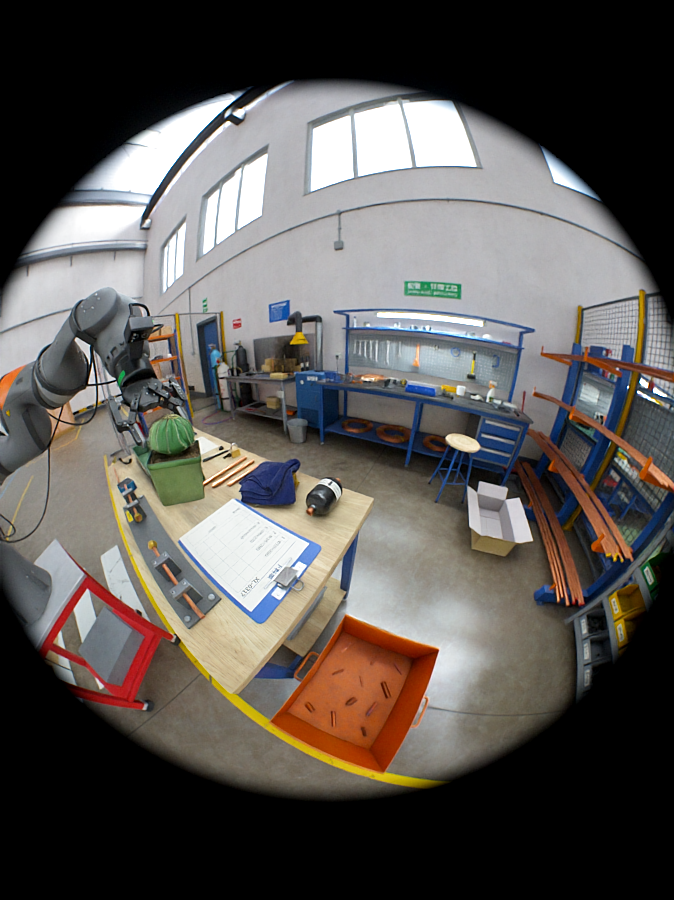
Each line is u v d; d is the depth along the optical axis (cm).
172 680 36.2
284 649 66.6
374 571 109.8
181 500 26.8
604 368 55.7
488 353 177.0
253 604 30.5
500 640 53.4
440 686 42.6
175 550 38.1
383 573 108.1
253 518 51.8
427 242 155.4
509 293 137.0
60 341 13.3
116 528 111.9
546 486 160.3
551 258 84.5
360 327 223.6
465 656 53.0
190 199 252.2
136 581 79.4
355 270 213.6
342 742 22.2
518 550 102.7
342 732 27.7
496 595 78.8
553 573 65.8
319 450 249.2
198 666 48.4
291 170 153.7
